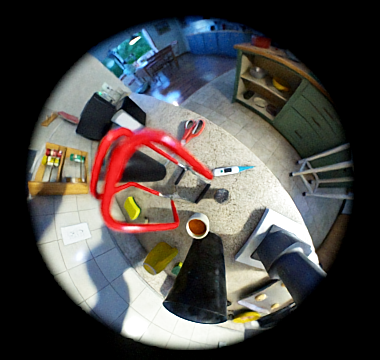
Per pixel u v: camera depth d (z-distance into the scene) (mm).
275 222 154
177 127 276
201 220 181
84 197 234
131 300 98
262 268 146
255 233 174
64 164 178
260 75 371
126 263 208
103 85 327
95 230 202
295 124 443
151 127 319
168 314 106
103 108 338
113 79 352
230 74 985
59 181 122
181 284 75
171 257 205
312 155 422
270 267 91
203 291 60
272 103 688
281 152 791
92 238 172
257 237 168
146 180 201
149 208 301
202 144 245
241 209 205
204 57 1192
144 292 152
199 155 247
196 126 243
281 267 72
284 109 448
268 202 180
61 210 108
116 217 321
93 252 141
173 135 279
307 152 479
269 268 91
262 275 152
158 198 288
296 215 140
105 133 497
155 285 197
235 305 152
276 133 804
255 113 901
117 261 188
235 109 1005
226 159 223
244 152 206
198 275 87
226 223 216
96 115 331
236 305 151
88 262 102
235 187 213
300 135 464
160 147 295
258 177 193
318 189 495
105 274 118
